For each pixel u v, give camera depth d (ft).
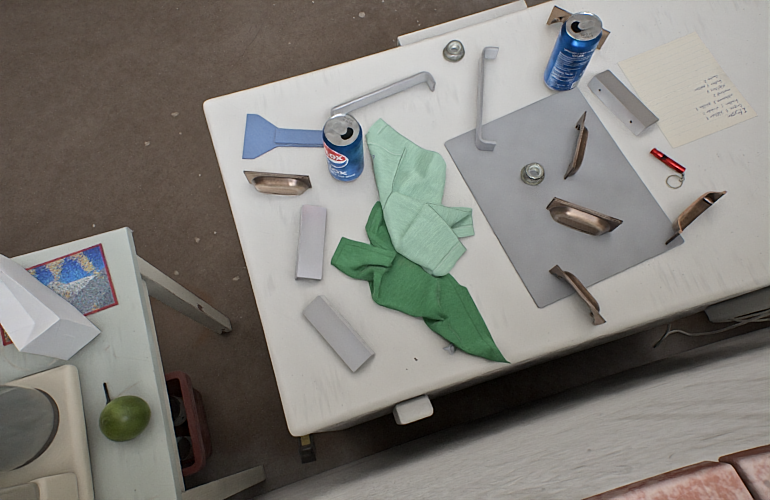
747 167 2.910
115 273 3.175
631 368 5.335
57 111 6.339
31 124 6.287
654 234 2.792
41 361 3.023
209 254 5.779
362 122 3.039
